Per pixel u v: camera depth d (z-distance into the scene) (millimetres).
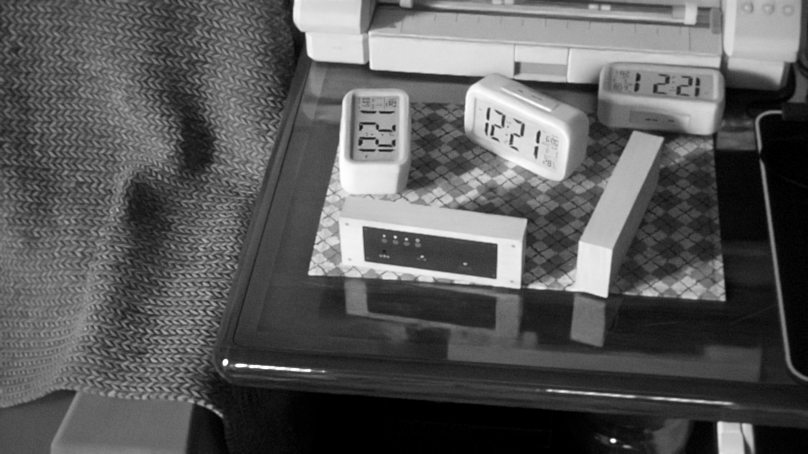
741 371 1218
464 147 1458
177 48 1607
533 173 1423
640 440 1801
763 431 2122
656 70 1482
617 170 1325
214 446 1442
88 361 1422
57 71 1629
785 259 1317
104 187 1642
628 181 1313
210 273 1513
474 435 1767
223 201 1611
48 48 1620
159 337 1452
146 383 1396
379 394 1257
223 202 1609
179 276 1521
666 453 1818
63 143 1649
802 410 1198
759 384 1207
